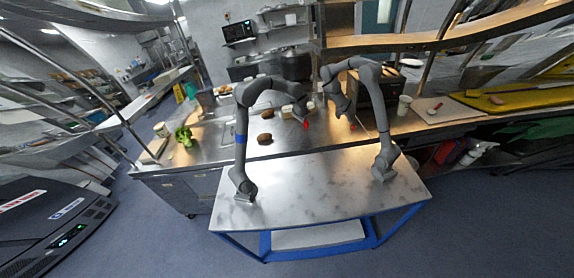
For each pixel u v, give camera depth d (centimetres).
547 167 122.6
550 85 90.2
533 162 117.0
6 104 161.6
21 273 133.8
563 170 134.2
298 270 114.0
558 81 97.0
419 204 59.1
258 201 68.8
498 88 99.0
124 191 209.4
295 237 113.2
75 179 193.0
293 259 110.8
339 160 78.0
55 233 143.0
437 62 163.1
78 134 189.1
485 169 140.7
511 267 93.8
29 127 174.3
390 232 85.2
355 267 107.4
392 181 63.6
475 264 94.6
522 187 125.6
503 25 81.1
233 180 63.9
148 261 129.7
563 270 94.2
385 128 56.3
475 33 81.9
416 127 86.8
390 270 99.8
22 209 133.3
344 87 139.4
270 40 296.7
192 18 254.4
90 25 82.9
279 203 66.5
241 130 55.3
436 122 85.0
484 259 96.0
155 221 163.7
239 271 118.5
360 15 289.4
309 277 108.6
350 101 80.4
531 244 100.9
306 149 90.3
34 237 136.4
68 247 148.1
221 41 290.5
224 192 75.1
